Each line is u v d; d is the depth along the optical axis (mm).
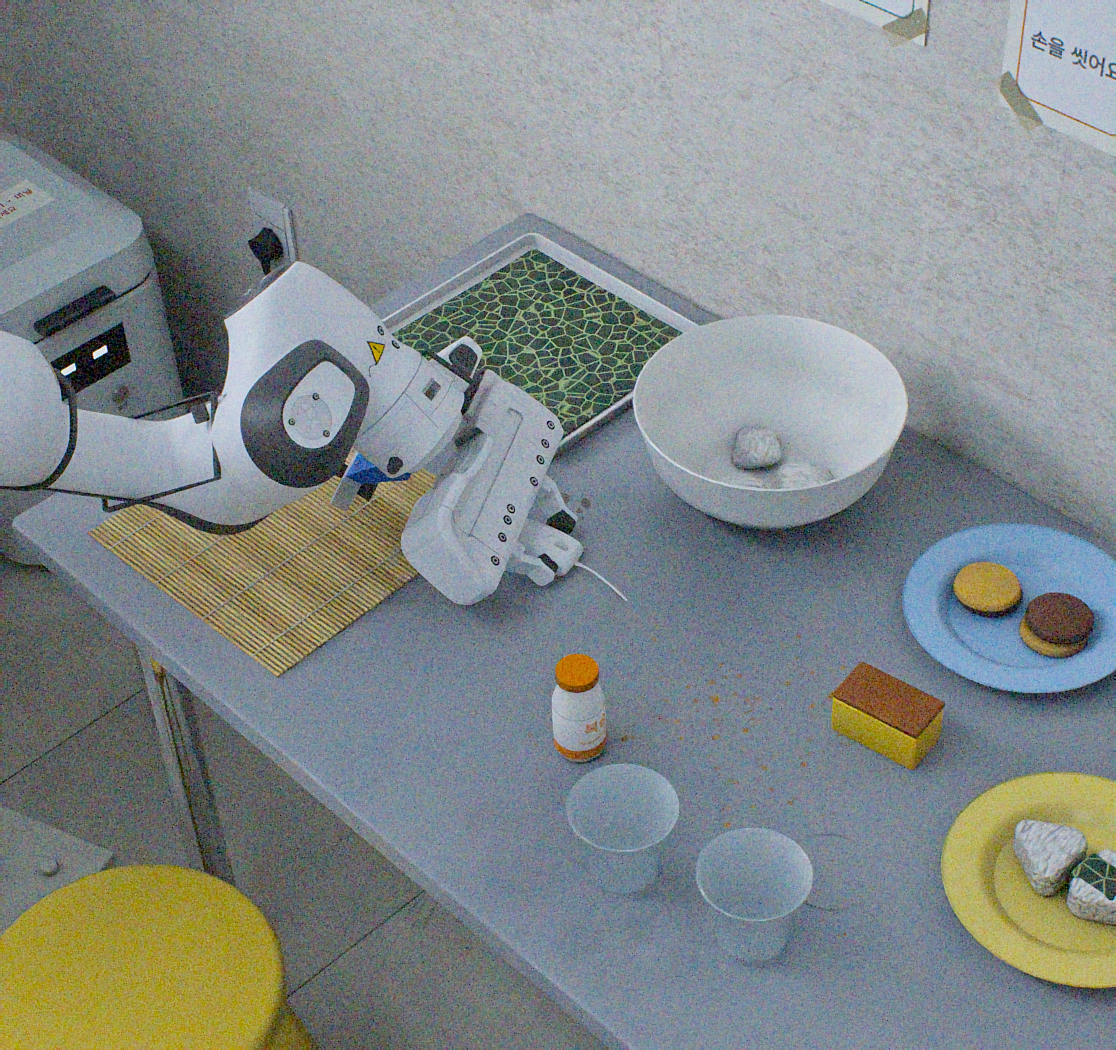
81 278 2427
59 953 1783
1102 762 1531
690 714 1586
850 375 1761
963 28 1548
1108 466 1669
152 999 1745
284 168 2400
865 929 1439
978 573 1642
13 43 2717
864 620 1645
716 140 1818
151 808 2353
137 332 2524
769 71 1725
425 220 2233
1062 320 1625
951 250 1675
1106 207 1535
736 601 1668
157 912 1807
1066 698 1577
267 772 2381
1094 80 1481
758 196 1815
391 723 1596
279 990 1744
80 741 2430
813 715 1579
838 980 1411
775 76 1722
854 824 1504
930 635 1610
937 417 1790
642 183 1925
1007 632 1621
